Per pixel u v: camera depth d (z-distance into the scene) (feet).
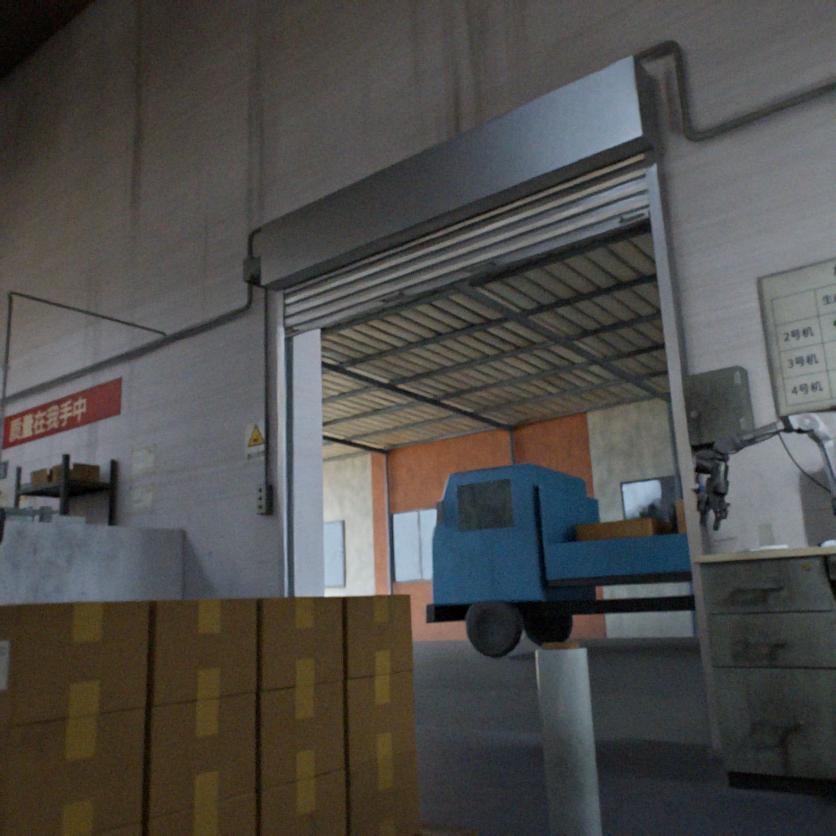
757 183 11.607
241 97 19.575
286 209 17.912
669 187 12.426
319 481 17.001
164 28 22.248
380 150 16.390
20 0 24.913
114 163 22.801
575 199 13.147
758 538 10.877
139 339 20.694
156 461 19.456
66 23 25.955
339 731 5.471
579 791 5.848
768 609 8.826
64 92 25.348
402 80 16.307
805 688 8.492
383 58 16.743
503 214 13.960
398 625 6.116
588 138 12.582
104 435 21.015
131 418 20.378
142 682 4.404
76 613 4.178
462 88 15.298
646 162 12.409
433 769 10.600
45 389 23.260
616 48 13.373
